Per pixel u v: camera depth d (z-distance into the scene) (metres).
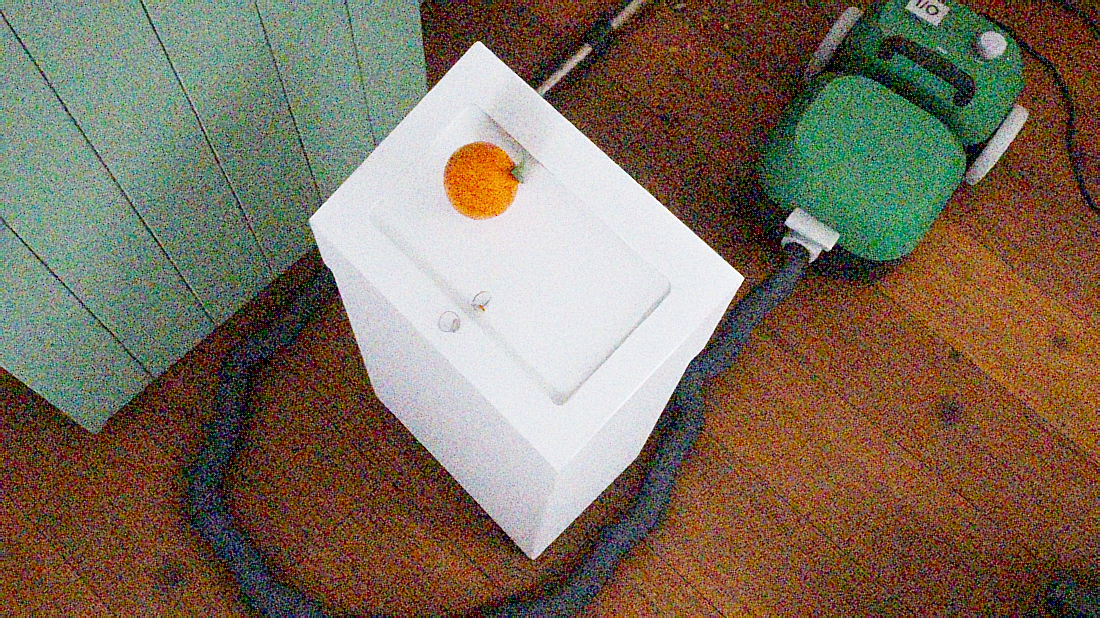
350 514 1.286
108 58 0.848
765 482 1.336
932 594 1.291
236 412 1.295
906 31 1.394
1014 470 1.363
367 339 1.090
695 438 1.327
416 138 0.877
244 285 1.295
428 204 0.873
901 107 1.357
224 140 1.051
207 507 1.243
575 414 0.813
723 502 1.321
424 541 1.278
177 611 1.229
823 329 1.428
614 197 0.835
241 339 1.338
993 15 1.670
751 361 1.402
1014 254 1.495
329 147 1.223
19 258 0.932
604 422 0.808
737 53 1.609
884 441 1.368
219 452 1.273
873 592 1.288
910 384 1.403
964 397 1.400
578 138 0.849
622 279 0.830
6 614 1.215
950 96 1.370
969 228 1.507
